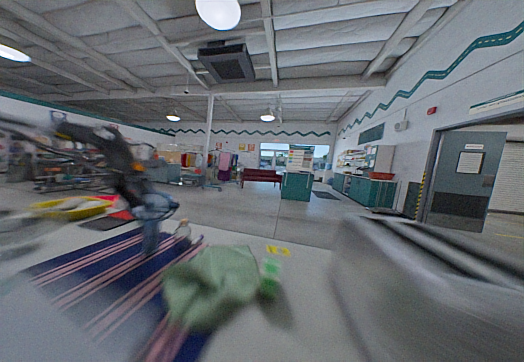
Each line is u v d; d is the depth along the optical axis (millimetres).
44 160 3019
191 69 4588
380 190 3382
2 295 57
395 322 161
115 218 545
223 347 199
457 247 223
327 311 259
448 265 182
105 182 292
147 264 334
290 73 4584
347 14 2784
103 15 3208
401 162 3281
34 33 3860
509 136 3714
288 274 338
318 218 2646
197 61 4437
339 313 256
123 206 2560
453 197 2513
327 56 3804
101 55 4455
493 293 130
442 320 129
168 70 4967
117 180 310
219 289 271
